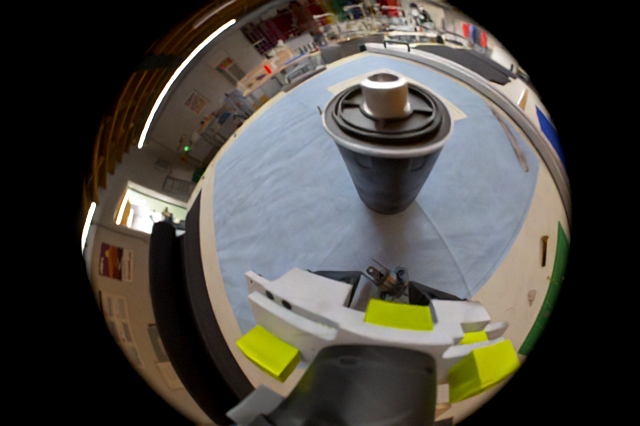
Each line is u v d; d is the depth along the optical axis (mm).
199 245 344
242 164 322
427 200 142
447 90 150
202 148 2589
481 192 109
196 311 293
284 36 1185
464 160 127
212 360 254
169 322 193
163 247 353
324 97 272
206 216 357
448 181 134
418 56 174
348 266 161
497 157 96
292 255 194
